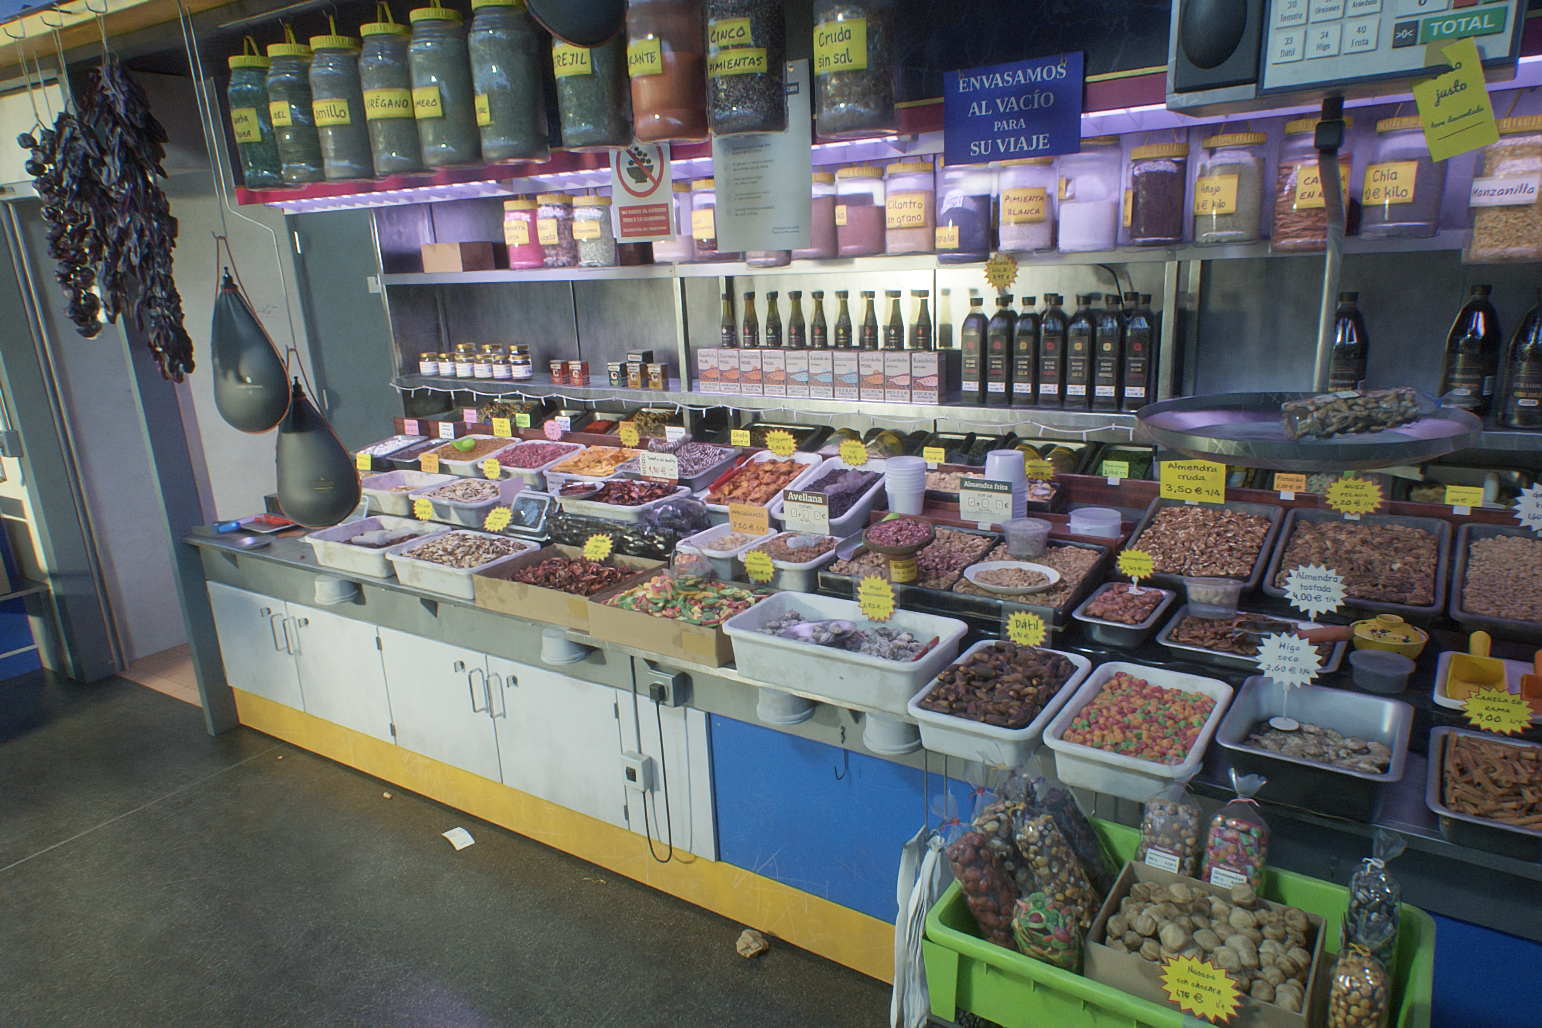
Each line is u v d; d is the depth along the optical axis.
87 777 3.715
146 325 3.607
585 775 2.885
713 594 2.513
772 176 2.497
